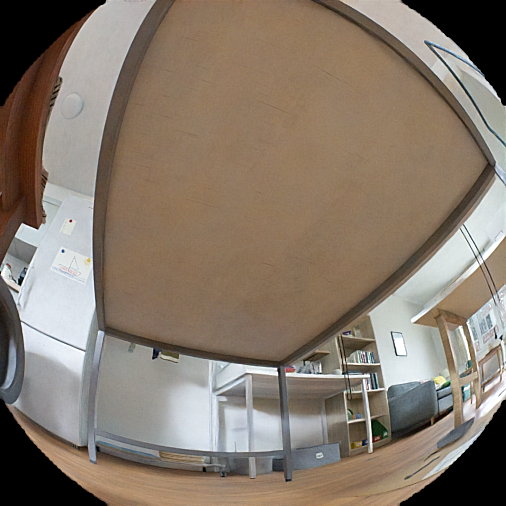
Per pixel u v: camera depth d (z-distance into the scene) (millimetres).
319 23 336
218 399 2015
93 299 1469
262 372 1684
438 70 1505
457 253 3746
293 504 444
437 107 441
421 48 1442
